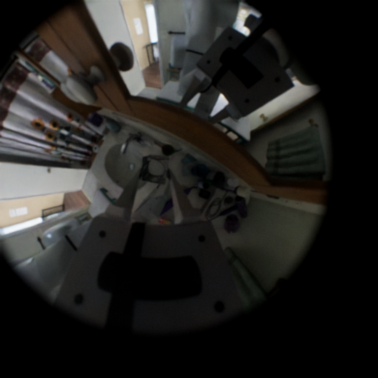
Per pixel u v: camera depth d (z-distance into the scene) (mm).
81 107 337
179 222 65
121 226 51
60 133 732
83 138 1151
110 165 607
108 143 567
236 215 360
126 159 676
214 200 413
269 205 186
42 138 470
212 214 403
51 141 642
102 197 486
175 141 401
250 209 312
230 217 353
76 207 1459
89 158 1480
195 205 418
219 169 349
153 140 515
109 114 601
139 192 479
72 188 1197
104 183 524
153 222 437
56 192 820
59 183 870
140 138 513
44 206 921
